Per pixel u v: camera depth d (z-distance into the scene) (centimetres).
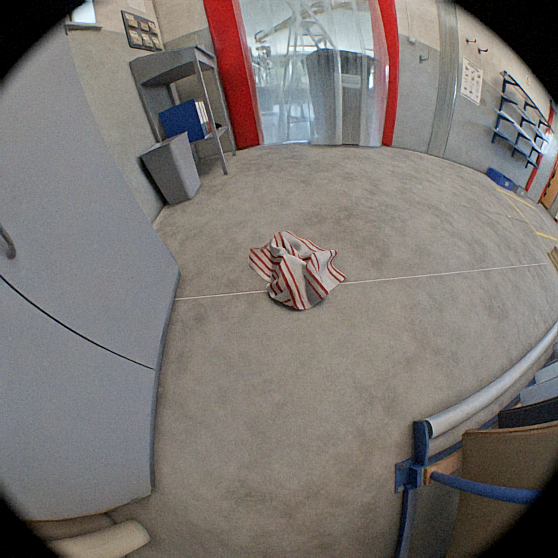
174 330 59.5
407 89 87.6
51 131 10.6
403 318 51.0
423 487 20.8
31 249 14.1
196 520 23.7
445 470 18.4
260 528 22.7
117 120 54.7
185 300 65.9
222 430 40.8
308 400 43.3
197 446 38.2
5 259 8.8
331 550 14.9
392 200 86.6
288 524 23.1
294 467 33.5
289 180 107.3
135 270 44.1
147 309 48.1
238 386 47.5
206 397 46.4
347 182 100.3
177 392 47.6
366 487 26.5
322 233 75.9
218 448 37.9
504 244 59.3
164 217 104.8
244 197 101.1
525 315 34.8
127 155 71.4
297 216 84.3
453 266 57.9
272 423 41.0
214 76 87.5
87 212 26.7
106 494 13.5
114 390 30.1
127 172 74.7
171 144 77.8
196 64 54.7
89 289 28.4
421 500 18.2
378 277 60.6
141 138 79.2
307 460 34.2
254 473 33.4
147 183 94.3
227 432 40.4
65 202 20.3
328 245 71.7
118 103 49.6
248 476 33.0
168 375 50.7
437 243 65.9
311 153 136.7
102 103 39.3
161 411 44.2
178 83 95.3
